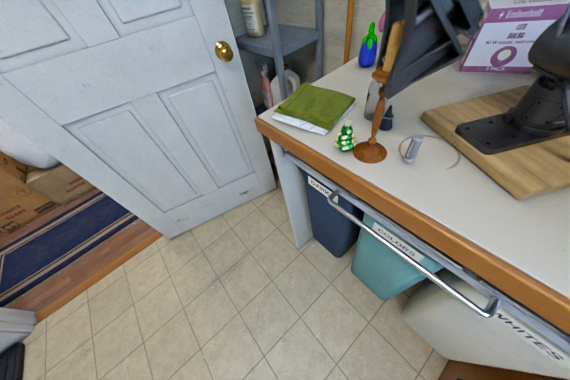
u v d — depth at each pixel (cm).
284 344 93.0
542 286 20.8
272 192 150.5
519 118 30.2
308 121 42.5
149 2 62.9
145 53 70.1
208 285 115.3
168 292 116.5
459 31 20.9
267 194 150.1
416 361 82.6
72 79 66.6
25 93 64.2
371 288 80.3
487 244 24.1
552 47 24.0
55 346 108.1
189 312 108.0
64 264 139.3
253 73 118.4
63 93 67.9
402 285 58.8
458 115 36.2
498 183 28.5
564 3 35.4
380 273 65.0
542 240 23.5
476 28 19.3
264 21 106.9
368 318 94.0
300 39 82.3
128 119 81.3
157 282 121.3
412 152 31.6
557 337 27.6
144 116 82.7
